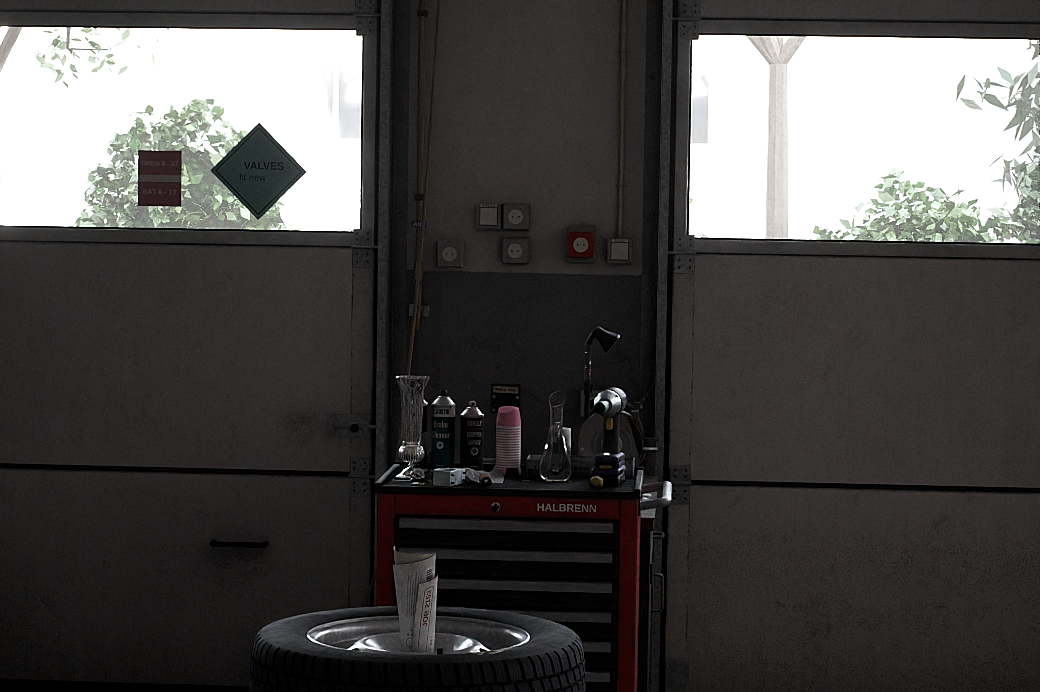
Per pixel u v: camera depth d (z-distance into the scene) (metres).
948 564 8.571
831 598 8.604
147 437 8.722
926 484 8.558
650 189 8.610
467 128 8.641
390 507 6.825
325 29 8.594
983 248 8.495
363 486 8.680
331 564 8.709
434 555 5.283
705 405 8.589
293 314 8.661
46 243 8.704
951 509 8.558
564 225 8.641
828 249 8.528
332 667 5.017
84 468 8.742
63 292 8.708
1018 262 8.490
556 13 8.596
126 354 8.707
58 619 8.784
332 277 8.644
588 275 8.647
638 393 8.662
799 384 8.564
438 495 6.815
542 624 5.408
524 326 8.672
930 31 8.459
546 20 8.600
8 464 8.759
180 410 8.708
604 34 8.590
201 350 8.690
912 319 8.525
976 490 8.548
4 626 8.798
